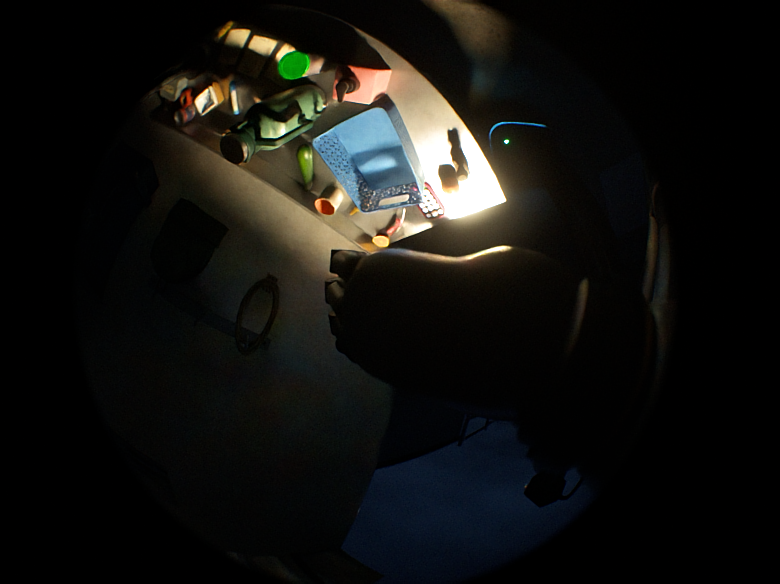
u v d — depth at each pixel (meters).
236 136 0.177
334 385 0.626
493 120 0.637
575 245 0.443
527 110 0.478
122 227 0.137
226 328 0.418
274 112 0.202
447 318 0.054
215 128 0.337
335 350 0.653
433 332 0.057
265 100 0.185
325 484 0.491
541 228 1.220
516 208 1.190
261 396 0.452
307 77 0.233
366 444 0.665
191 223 0.315
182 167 0.300
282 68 0.134
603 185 0.470
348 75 0.173
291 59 0.119
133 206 0.158
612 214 0.562
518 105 0.484
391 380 0.078
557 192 0.512
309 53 0.119
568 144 0.478
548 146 0.487
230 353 0.417
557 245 1.266
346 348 0.103
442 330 0.055
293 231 0.599
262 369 0.474
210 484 0.199
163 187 0.260
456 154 0.378
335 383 0.631
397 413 4.469
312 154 0.462
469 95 0.584
